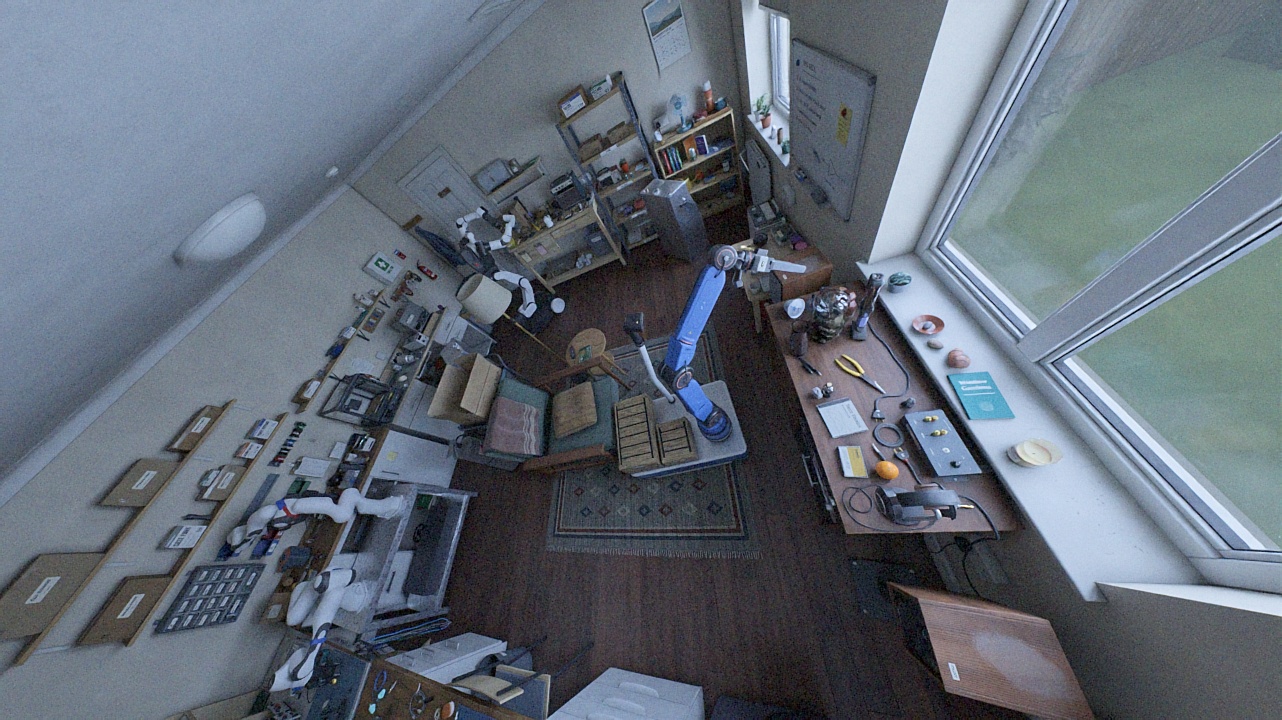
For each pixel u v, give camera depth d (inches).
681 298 115.79
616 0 83.64
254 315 93.34
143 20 10.29
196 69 14.10
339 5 18.91
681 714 47.02
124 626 58.71
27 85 9.10
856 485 37.64
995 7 24.26
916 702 44.23
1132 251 22.22
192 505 74.00
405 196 135.72
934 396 38.37
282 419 88.76
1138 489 25.06
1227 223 17.22
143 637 63.43
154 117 14.48
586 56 94.50
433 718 51.07
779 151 78.48
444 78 96.86
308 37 19.26
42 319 21.47
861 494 36.93
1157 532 24.08
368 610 73.94
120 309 33.72
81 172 13.62
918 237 45.17
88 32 9.25
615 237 148.94
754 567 63.00
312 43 20.24
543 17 86.59
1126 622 22.55
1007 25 25.16
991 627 26.03
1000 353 35.55
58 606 53.27
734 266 36.83
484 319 79.17
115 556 62.92
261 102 21.49
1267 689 15.81
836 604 54.20
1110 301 23.95
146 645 63.50
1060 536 26.51
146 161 16.71
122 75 11.36
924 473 35.04
